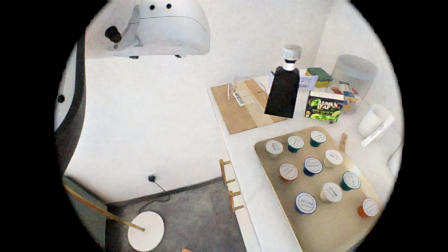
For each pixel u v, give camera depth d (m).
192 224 1.010
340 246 0.209
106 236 0.931
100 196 0.952
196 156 0.917
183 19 0.143
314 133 0.342
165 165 0.897
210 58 0.536
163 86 0.559
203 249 0.902
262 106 0.460
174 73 0.537
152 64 0.493
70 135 0.051
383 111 0.344
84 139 0.609
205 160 0.973
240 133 0.396
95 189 0.882
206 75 0.577
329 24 0.527
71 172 0.718
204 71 0.564
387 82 0.379
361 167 0.307
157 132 0.705
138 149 0.746
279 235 0.237
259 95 0.500
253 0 0.437
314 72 0.540
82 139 0.605
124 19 0.109
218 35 0.488
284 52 0.314
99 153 0.690
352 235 0.218
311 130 0.375
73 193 0.476
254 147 0.338
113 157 0.735
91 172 0.765
